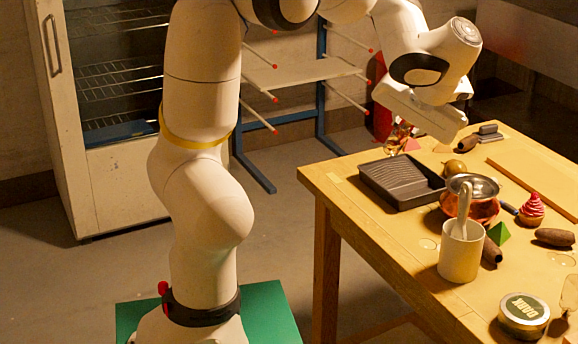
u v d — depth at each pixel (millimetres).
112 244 2993
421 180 1724
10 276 2769
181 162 977
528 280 1380
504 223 1498
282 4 837
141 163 2859
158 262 2878
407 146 1904
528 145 1954
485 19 3620
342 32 3757
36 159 3224
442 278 1387
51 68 2486
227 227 905
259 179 3484
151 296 2674
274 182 3510
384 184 1695
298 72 3368
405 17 1185
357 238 1700
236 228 914
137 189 2907
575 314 1282
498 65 4464
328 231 1845
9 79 2986
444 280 1381
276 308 1270
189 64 865
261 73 3351
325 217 1815
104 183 2815
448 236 1337
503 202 1636
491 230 1520
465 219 1328
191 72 869
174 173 969
